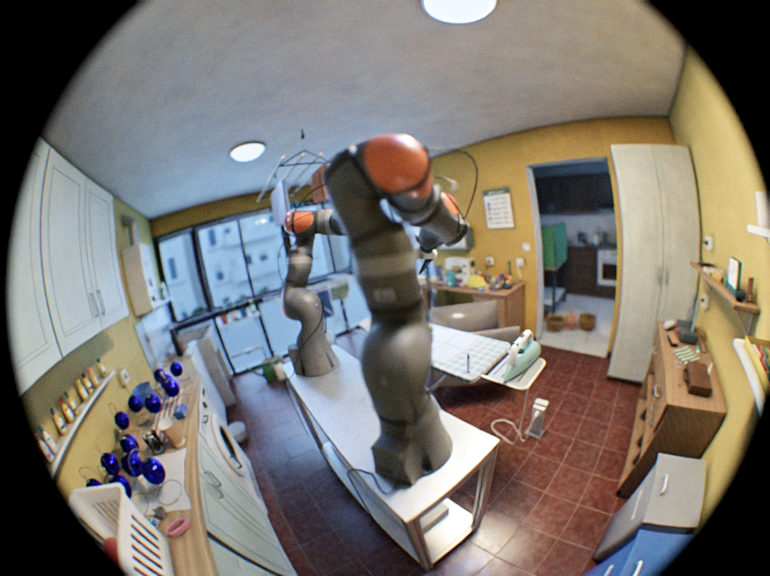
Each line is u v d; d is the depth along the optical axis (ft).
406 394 1.618
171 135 2.741
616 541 0.900
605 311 9.364
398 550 2.628
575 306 10.883
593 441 3.652
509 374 2.926
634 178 3.429
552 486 3.105
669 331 2.805
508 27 1.780
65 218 0.754
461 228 2.491
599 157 4.920
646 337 4.047
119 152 1.957
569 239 13.035
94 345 1.915
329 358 4.151
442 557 2.351
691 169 1.861
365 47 2.444
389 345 1.649
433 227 2.287
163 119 2.135
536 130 6.178
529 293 8.518
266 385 8.883
